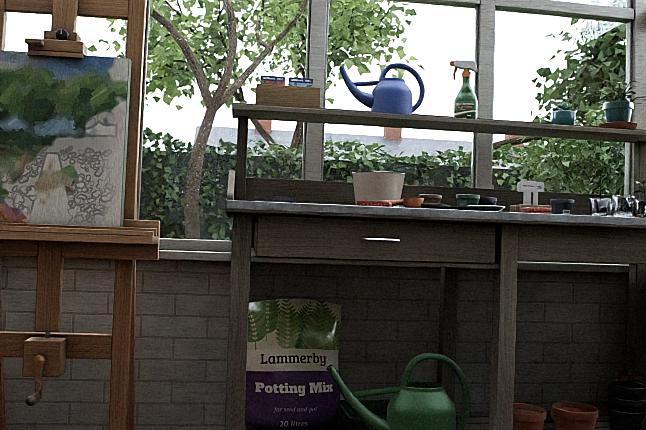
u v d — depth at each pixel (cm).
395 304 232.1
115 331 185.1
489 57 242.2
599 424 213.9
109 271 218.9
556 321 240.2
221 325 223.4
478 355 235.7
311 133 232.0
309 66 232.8
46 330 179.4
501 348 175.5
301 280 227.7
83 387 216.4
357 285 230.4
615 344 243.2
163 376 220.2
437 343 233.7
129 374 200.2
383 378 230.6
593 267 239.3
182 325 221.6
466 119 216.1
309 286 228.1
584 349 241.4
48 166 177.2
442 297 224.5
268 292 226.0
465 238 175.5
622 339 243.7
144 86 226.3
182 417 220.6
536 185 195.3
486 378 235.8
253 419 193.3
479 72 241.7
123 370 185.0
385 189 202.0
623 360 243.5
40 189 176.7
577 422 184.6
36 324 179.1
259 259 168.4
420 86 219.4
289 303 202.2
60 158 177.7
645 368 232.3
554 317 240.2
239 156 216.5
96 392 217.0
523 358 238.0
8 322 213.8
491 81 242.0
